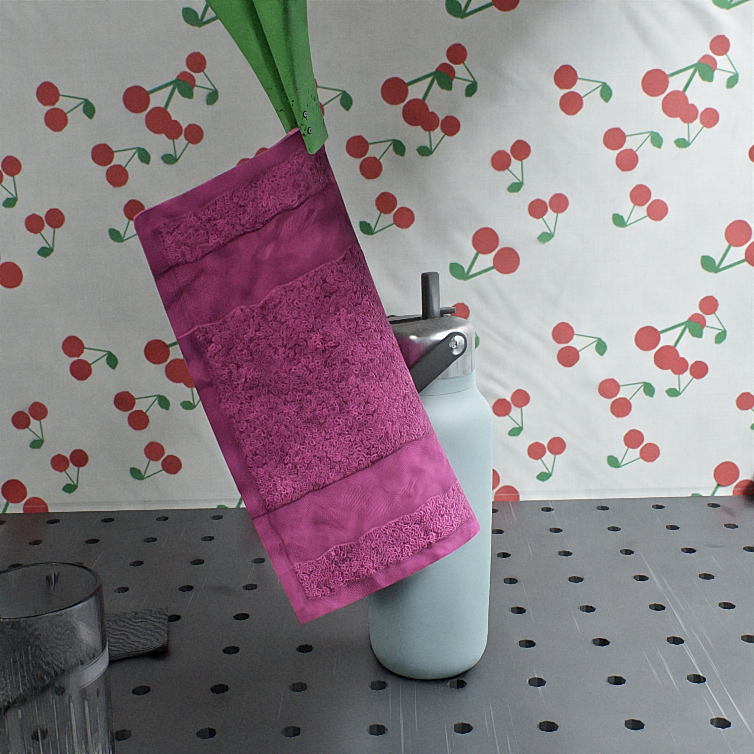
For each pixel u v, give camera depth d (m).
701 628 0.752
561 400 0.991
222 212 0.540
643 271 0.962
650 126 0.932
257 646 0.747
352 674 0.705
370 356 0.575
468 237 0.956
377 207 0.951
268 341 0.563
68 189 0.951
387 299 0.971
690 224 0.951
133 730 0.647
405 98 0.929
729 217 0.949
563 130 0.933
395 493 0.584
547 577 0.844
